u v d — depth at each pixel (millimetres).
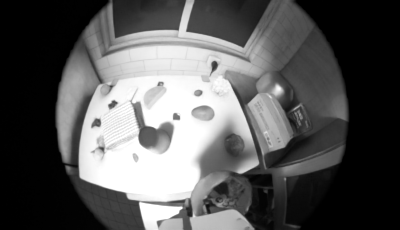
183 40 471
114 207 362
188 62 582
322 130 266
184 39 466
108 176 168
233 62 637
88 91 252
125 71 463
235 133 424
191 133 367
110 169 188
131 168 231
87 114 217
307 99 474
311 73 358
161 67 560
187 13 302
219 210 85
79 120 179
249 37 490
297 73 530
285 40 367
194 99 453
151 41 405
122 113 254
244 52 627
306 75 426
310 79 390
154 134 206
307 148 275
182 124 375
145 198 201
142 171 242
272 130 405
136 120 271
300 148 365
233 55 575
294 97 635
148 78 441
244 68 704
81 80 161
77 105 159
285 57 543
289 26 225
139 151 273
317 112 365
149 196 212
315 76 320
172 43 428
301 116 410
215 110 456
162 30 389
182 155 316
